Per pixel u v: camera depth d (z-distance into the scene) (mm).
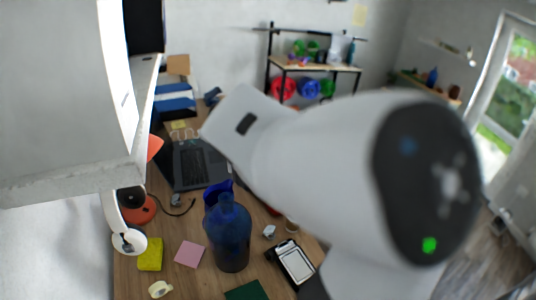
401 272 117
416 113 69
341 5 2060
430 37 2208
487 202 1911
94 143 221
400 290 113
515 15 1109
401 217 64
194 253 611
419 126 67
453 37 1908
